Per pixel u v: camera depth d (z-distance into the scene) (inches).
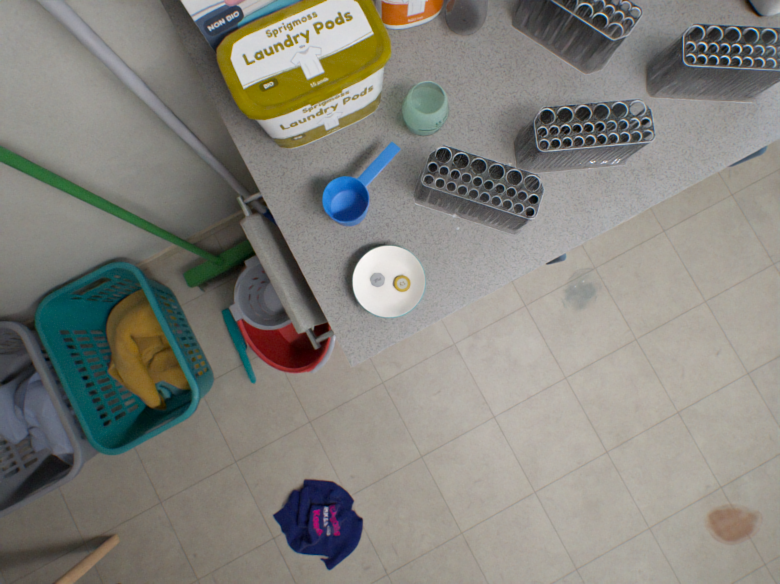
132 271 47.63
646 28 22.60
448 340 56.92
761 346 56.95
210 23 19.59
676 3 22.71
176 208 46.80
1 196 31.35
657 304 57.34
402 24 22.02
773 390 56.52
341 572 54.67
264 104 17.49
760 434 56.08
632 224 58.15
